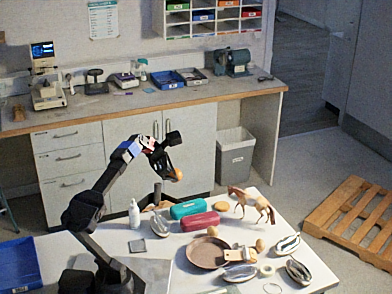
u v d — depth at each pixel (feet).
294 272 5.179
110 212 10.293
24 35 9.602
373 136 13.690
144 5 10.402
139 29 10.637
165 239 5.801
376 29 12.627
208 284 5.126
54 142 8.923
